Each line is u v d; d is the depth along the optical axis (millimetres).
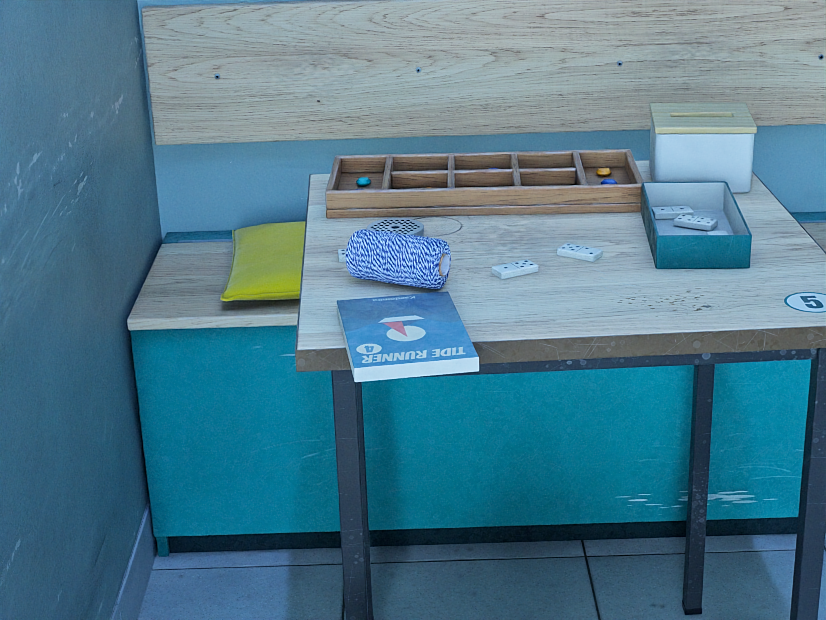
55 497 1806
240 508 2376
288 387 2292
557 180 1863
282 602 2296
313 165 2569
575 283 1580
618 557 2388
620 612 2242
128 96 2351
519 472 2355
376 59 2464
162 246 2536
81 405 1960
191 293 2322
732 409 2314
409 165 1941
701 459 2126
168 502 2370
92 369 2032
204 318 2229
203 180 2578
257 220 2607
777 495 2376
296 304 2265
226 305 2270
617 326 1466
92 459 2015
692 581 2207
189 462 2342
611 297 1539
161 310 2259
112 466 2142
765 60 2471
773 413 2318
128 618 2194
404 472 2353
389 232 1588
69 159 1935
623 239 1706
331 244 1721
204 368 2278
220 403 2302
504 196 1792
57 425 1827
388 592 2313
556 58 2466
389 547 2438
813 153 2569
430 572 2364
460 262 1651
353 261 1581
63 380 1865
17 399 1650
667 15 2440
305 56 2461
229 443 2329
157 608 2291
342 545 1565
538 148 2560
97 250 2087
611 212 1797
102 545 2060
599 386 2296
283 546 2439
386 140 2552
